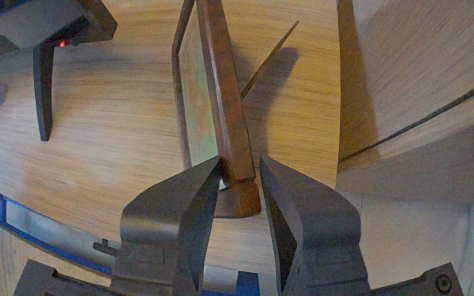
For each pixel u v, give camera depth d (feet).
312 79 0.883
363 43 0.951
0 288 0.893
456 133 0.386
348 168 1.080
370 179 1.239
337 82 0.878
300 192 0.293
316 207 0.253
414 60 0.547
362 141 0.935
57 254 0.985
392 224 2.384
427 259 2.273
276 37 0.917
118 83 0.920
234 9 0.948
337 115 0.858
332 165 0.833
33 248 0.931
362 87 0.969
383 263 2.320
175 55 0.851
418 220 2.364
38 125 0.864
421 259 2.282
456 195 1.438
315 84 0.880
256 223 0.816
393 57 0.678
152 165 0.862
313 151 0.843
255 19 0.935
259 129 0.863
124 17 0.978
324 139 0.848
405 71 0.604
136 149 0.874
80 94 0.926
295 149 0.847
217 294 0.995
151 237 0.233
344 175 1.233
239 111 0.445
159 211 0.244
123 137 0.883
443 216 2.340
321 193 0.286
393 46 0.672
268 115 0.869
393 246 2.342
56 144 0.898
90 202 0.852
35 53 0.725
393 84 0.687
